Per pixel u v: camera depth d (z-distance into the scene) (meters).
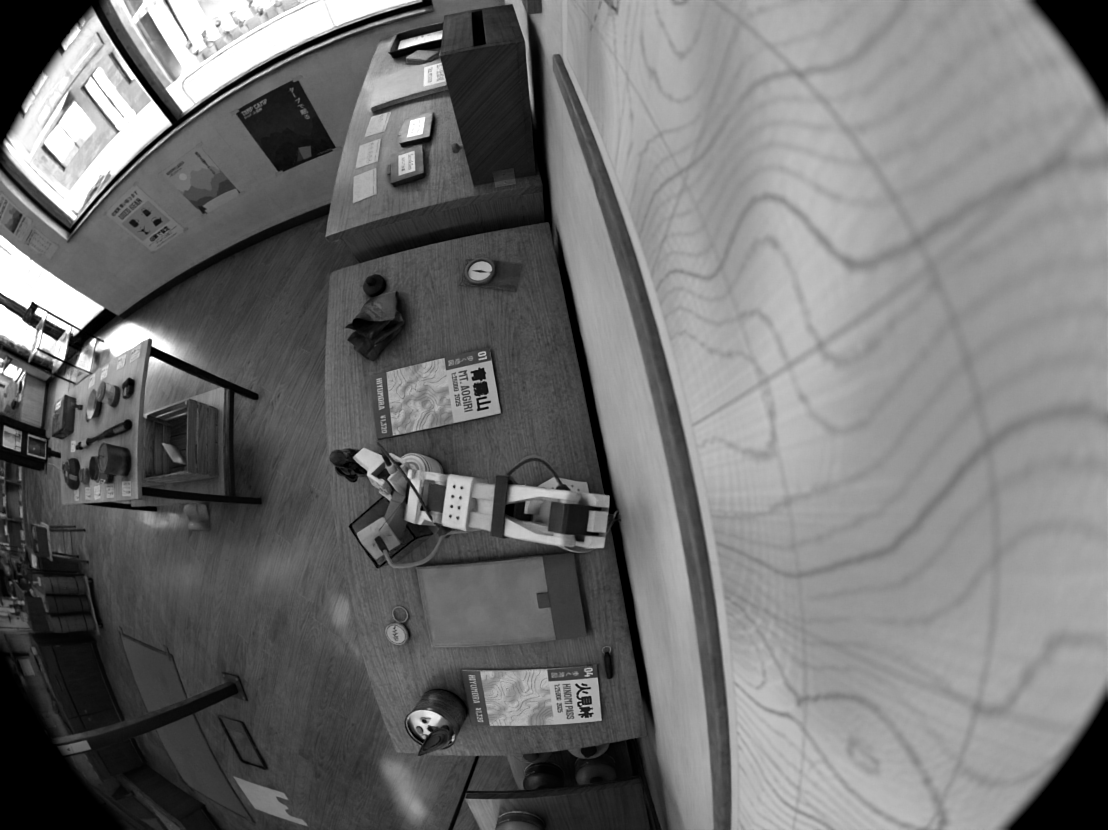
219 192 1.271
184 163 0.988
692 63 0.100
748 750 0.137
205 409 1.193
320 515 1.397
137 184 0.887
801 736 0.092
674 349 0.203
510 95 0.494
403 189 0.687
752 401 0.129
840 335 0.078
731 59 0.079
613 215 0.243
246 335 1.590
